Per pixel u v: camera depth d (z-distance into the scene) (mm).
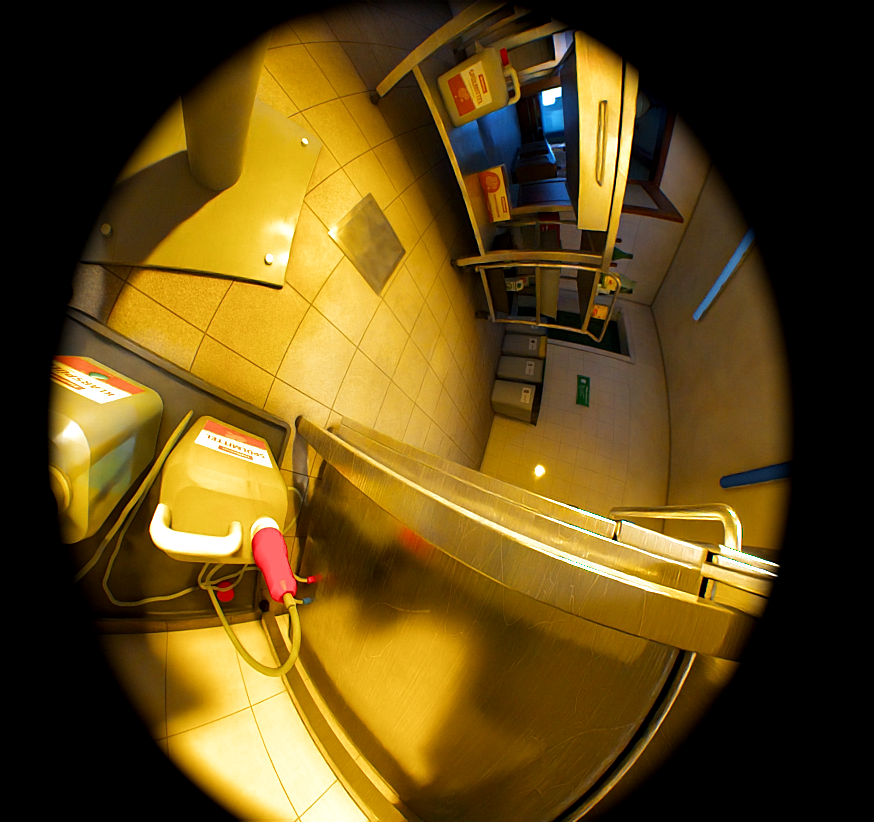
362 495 335
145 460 98
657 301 1170
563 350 2130
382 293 577
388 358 682
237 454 190
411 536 264
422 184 536
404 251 593
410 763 108
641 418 1343
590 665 89
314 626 307
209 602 204
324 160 238
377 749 136
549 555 115
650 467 1171
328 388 505
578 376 1936
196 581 185
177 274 113
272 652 261
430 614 211
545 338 1870
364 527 312
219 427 214
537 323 1005
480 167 522
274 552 150
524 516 197
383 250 517
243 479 164
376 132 284
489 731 103
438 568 229
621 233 997
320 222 321
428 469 282
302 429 388
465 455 1710
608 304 1801
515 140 1929
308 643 301
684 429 824
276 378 367
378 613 247
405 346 745
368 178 359
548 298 830
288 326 359
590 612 80
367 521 313
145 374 100
